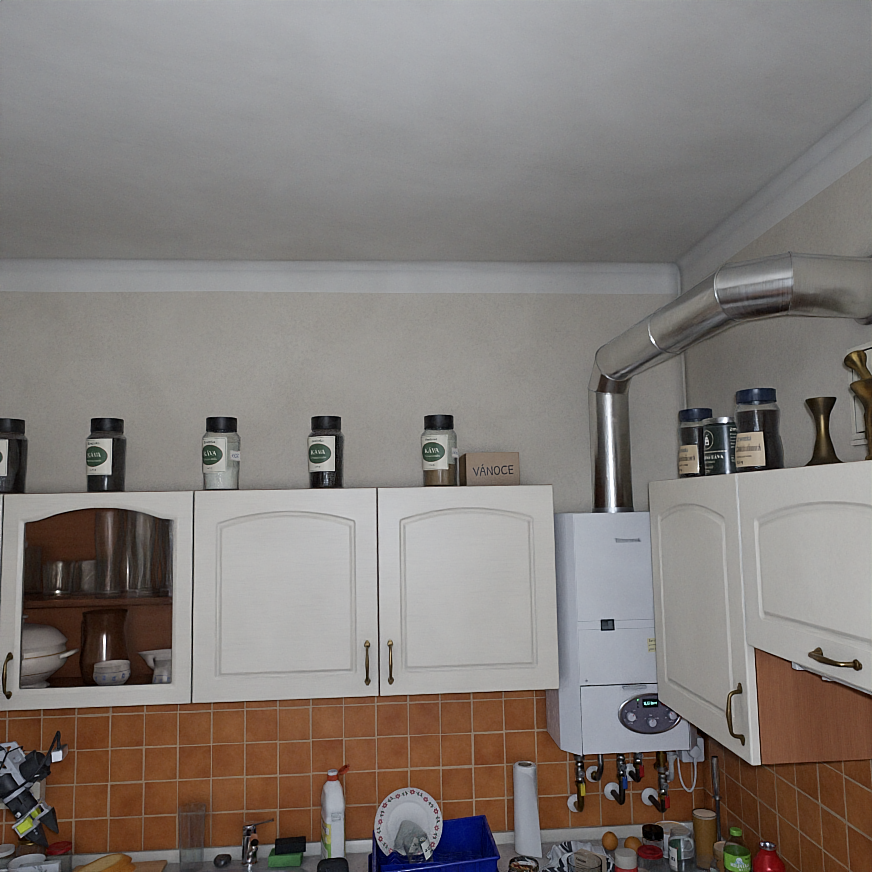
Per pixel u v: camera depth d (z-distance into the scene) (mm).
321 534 2059
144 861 2198
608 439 2271
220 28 1243
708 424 1741
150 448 2345
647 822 2352
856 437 1596
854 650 1122
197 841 2244
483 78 1404
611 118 1560
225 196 1908
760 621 1401
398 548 2071
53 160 1696
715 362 2268
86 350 2358
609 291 2509
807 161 1755
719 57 1352
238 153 1679
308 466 2378
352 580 2058
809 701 1460
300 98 1459
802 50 1336
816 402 1371
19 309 2354
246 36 1265
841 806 1657
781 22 1256
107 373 2356
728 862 1882
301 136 1608
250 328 2404
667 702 1868
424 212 2038
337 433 2170
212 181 1820
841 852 1659
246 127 1566
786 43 1315
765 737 1447
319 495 2068
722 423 1714
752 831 2062
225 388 2380
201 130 1575
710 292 1584
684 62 1366
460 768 2323
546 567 2098
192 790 2256
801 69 1395
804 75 1415
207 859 2223
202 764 2265
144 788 2247
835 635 1176
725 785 2224
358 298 2440
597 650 2136
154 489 2335
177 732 2269
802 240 1792
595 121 1571
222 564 2031
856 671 1118
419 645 2052
